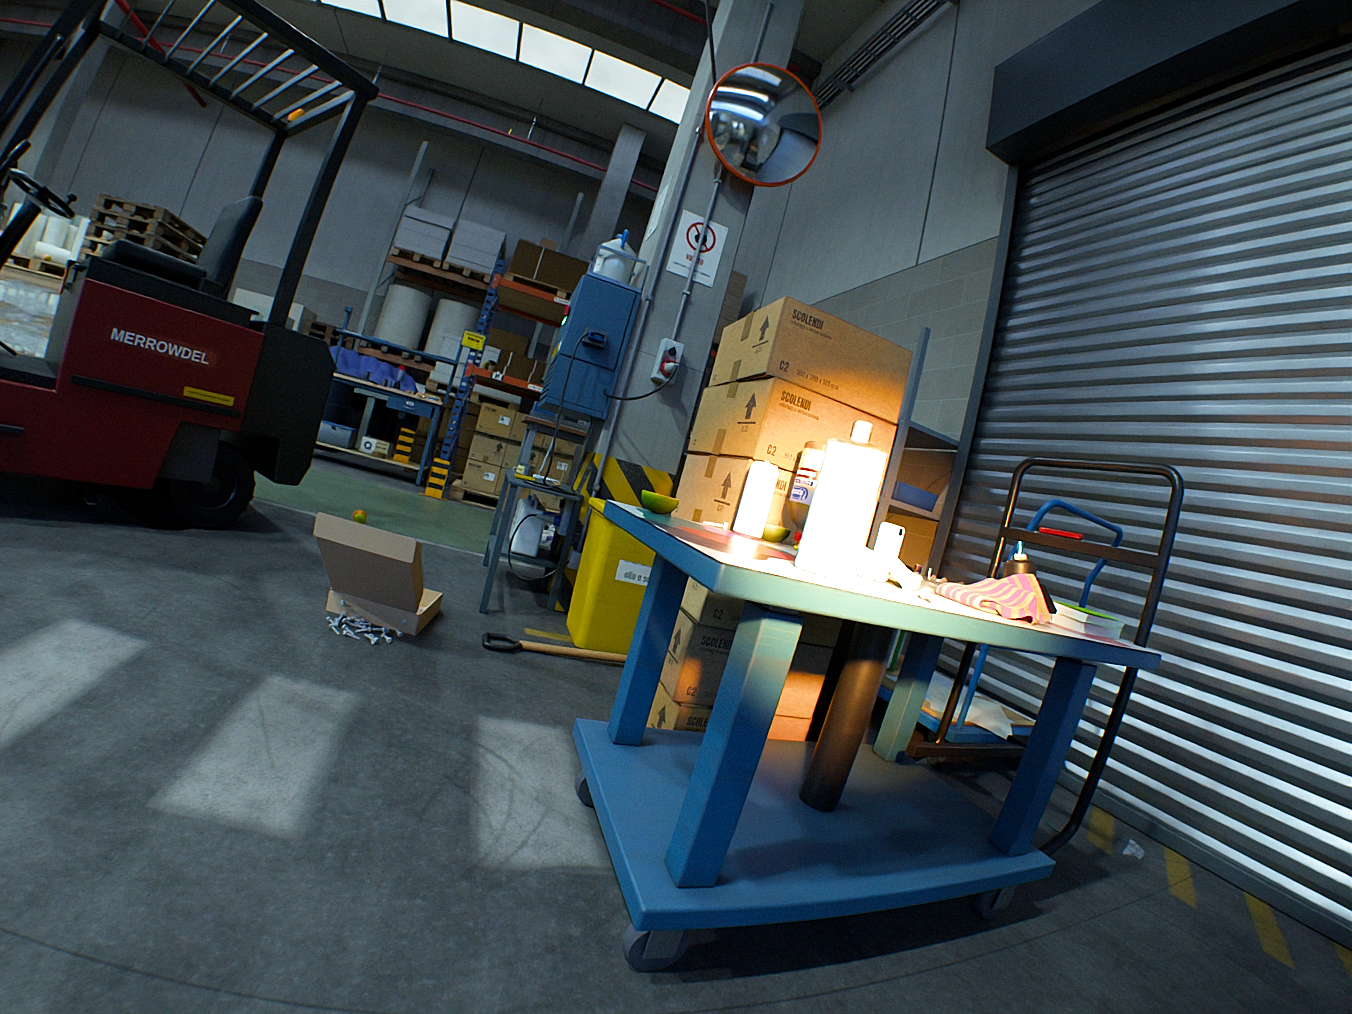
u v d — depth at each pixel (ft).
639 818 2.688
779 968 2.410
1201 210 5.520
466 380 16.627
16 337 12.825
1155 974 2.451
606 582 6.788
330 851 2.381
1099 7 6.325
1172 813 4.423
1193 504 5.184
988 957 2.642
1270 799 3.587
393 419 27.758
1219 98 5.241
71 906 1.410
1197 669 4.693
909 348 11.167
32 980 1.062
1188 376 5.512
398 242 26.432
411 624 5.605
